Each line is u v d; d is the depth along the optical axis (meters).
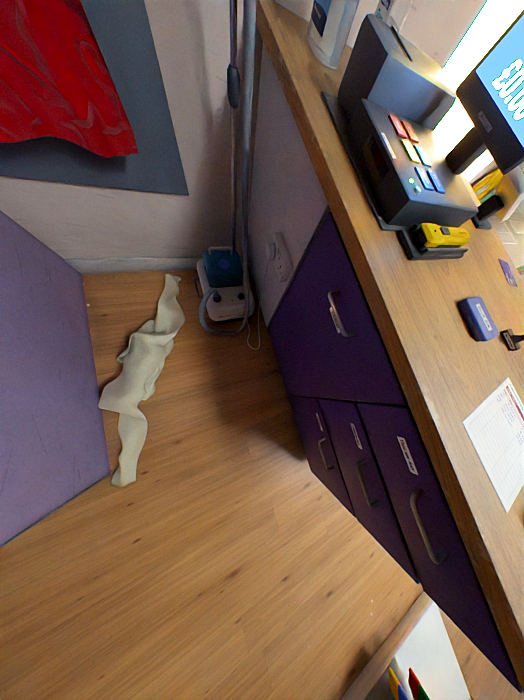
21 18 0.296
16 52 0.324
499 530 0.233
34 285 0.629
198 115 0.516
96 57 0.347
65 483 0.563
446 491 0.249
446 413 0.253
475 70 0.294
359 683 0.848
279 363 0.976
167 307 0.950
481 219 0.458
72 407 0.653
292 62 0.350
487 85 0.287
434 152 0.351
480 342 0.332
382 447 0.380
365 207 0.312
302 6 0.407
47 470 0.523
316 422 0.688
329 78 0.388
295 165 0.422
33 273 0.637
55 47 0.330
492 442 0.270
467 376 0.292
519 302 0.441
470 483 0.236
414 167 0.300
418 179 0.294
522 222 1.356
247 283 0.805
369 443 0.424
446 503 0.280
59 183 0.565
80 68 0.355
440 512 0.290
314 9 0.358
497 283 0.424
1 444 0.440
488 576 0.225
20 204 0.584
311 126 0.319
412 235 0.320
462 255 0.372
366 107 0.296
